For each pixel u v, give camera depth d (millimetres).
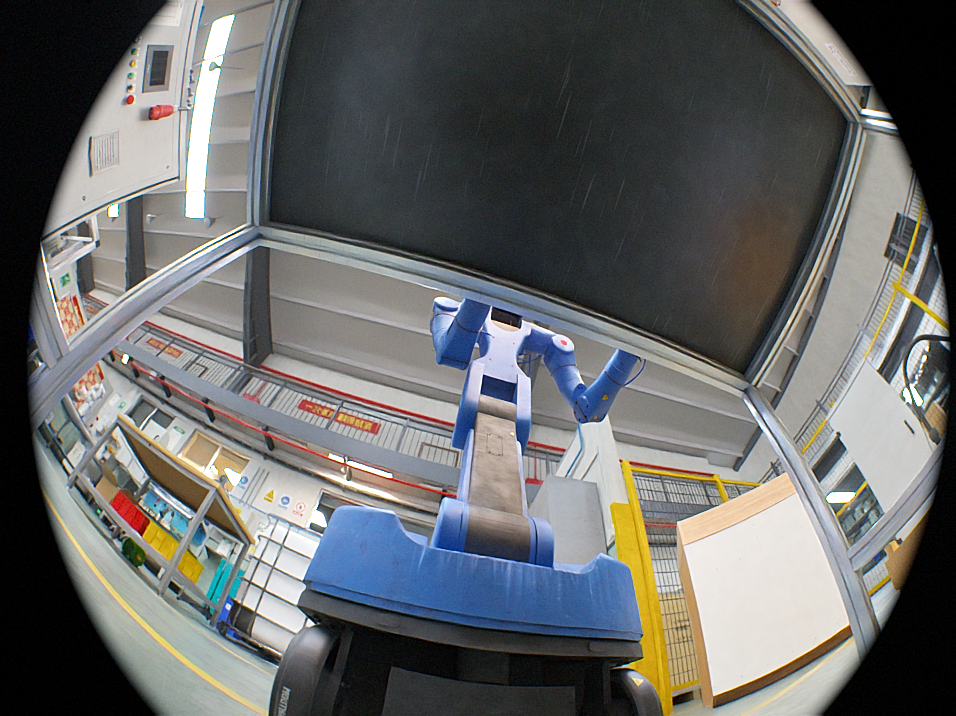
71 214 358
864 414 1238
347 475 5438
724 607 957
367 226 587
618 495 2271
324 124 476
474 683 294
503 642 305
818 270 466
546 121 464
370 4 345
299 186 542
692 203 500
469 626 317
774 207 460
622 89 413
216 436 5158
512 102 452
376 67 420
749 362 662
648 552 1849
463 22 373
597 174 504
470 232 584
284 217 578
